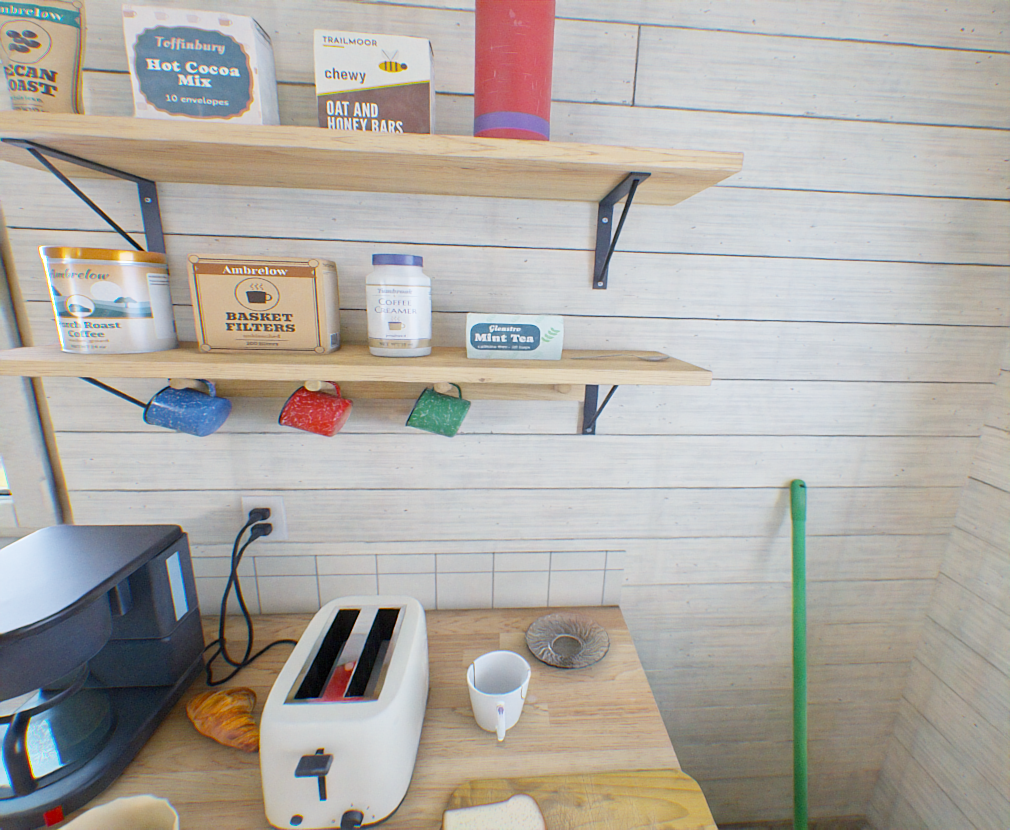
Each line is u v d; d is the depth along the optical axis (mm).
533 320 690
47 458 871
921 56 785
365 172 642
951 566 1040
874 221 851
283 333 673
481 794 608
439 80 740
